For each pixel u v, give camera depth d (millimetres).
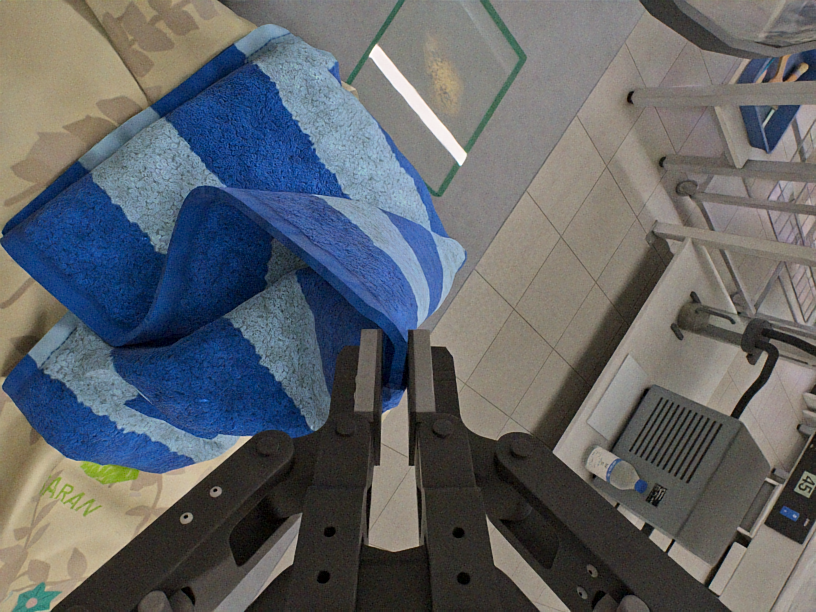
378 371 152
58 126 251
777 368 3291
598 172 1863
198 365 236
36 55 240
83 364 237
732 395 3028
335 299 234
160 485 315
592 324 2094
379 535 1764
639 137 1934
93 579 103
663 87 1743
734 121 1692
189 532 111
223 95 258
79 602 100
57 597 311
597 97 1757
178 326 250
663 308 2042
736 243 1885
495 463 129
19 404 254
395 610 100
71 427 254
